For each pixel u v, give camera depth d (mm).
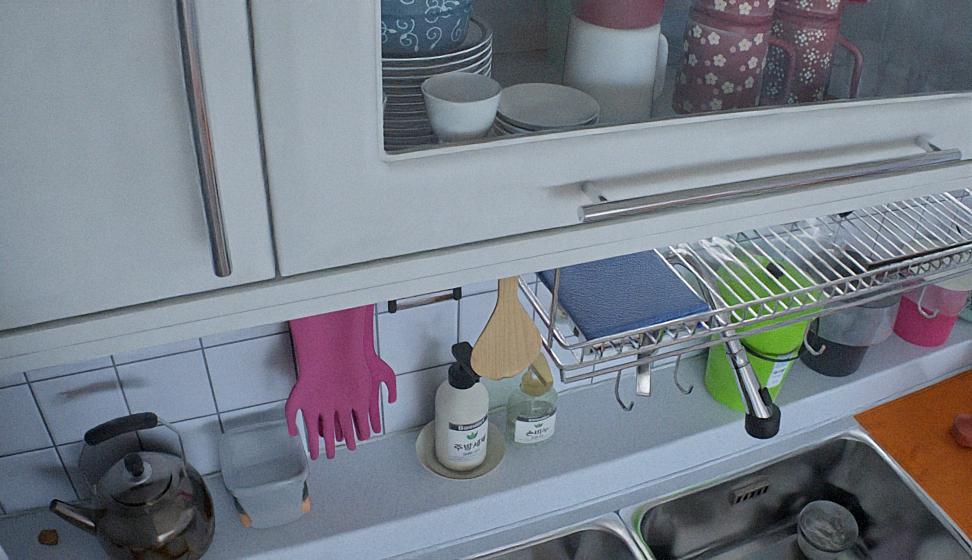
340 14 431
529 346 757
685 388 1219
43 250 436
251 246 495
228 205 470
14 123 389
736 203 638
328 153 477
